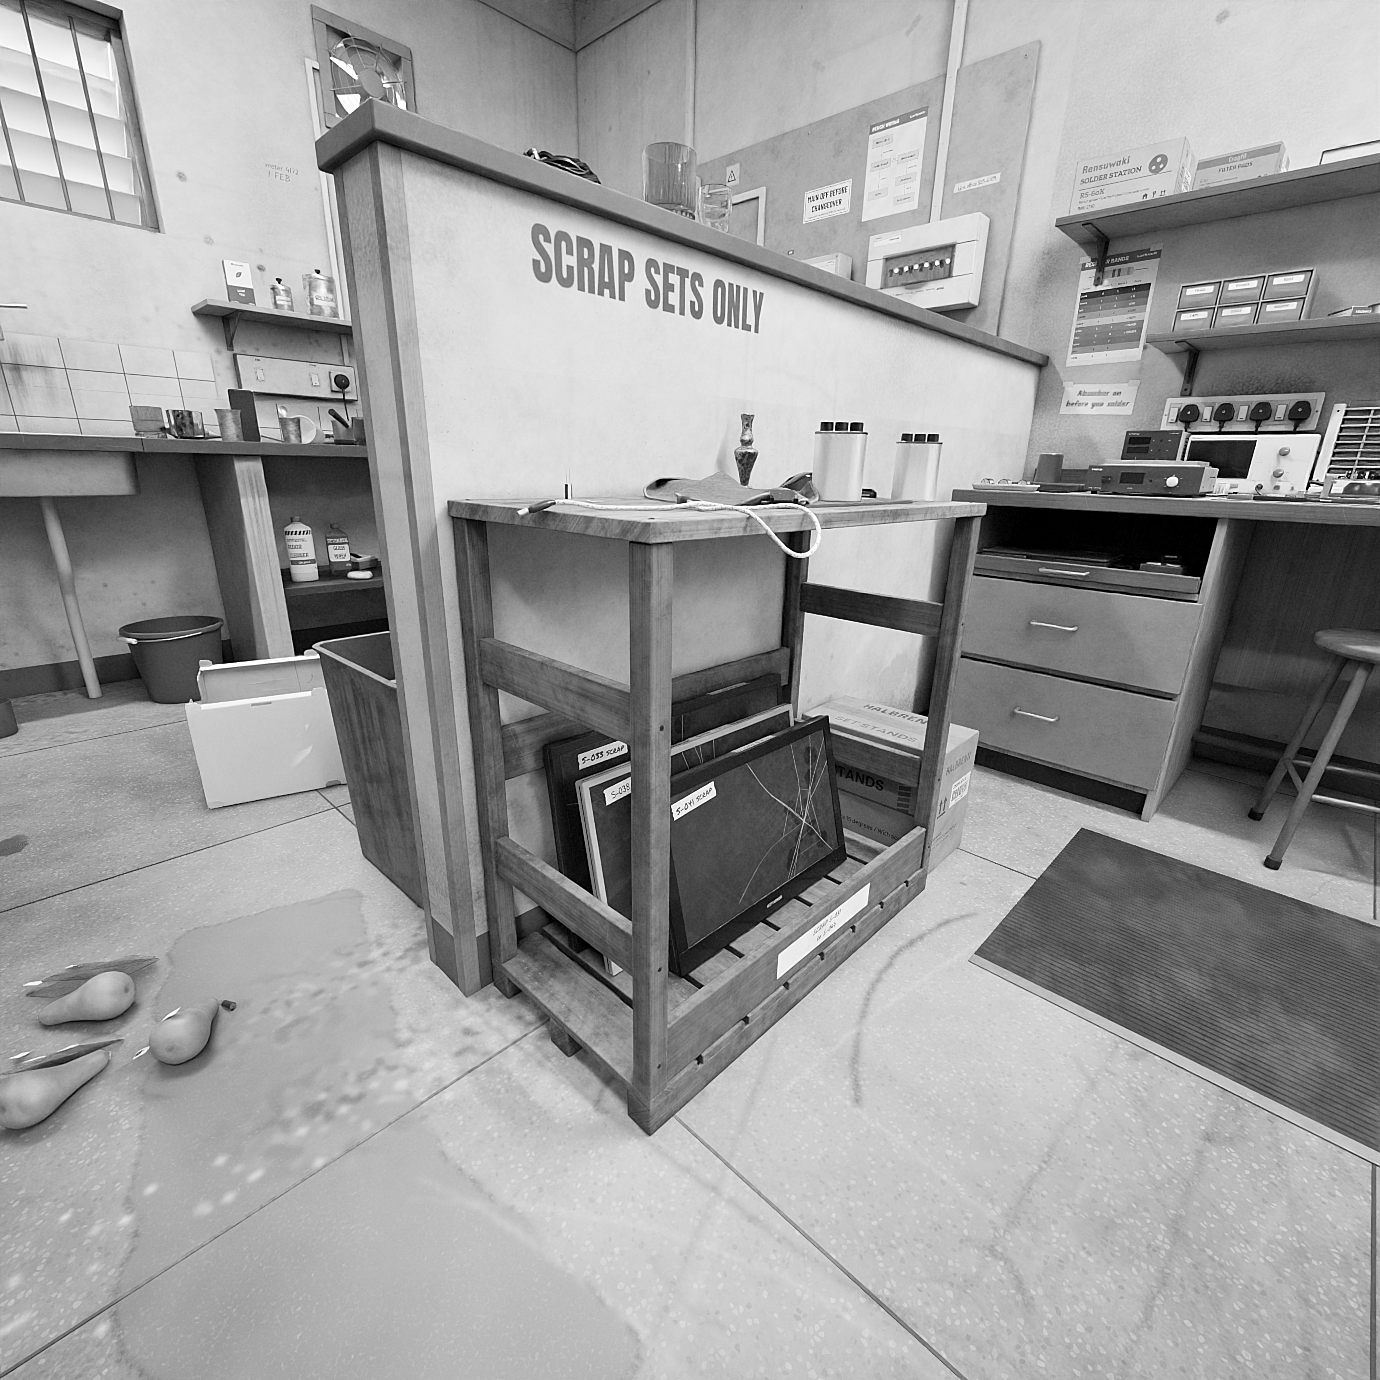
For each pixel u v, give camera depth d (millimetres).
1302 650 1805
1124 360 1983
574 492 997
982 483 1771
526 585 975
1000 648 1804
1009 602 1763
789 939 1011
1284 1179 826
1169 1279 720
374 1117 874
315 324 2561
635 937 781
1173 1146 863
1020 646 1768
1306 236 1679
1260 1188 814
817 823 1287
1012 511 2039
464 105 2877
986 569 1803
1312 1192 811
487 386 865
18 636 2277
